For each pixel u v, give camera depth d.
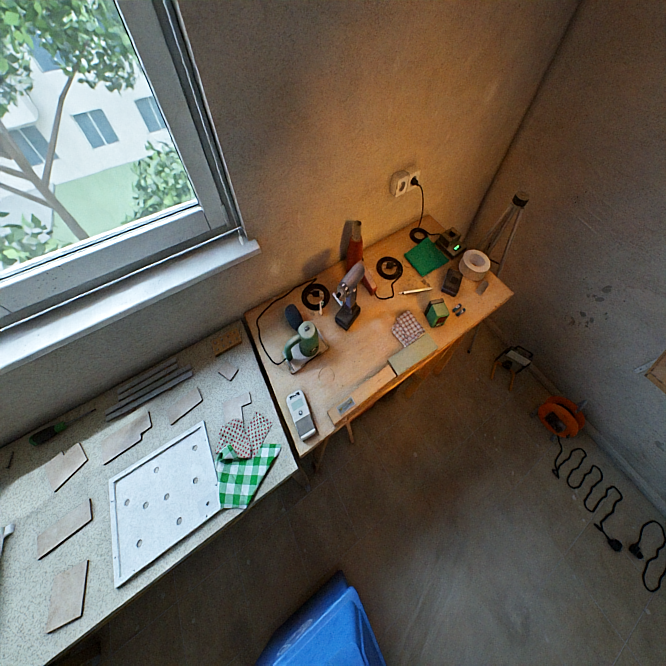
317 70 0.659
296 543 1.353
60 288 0.704
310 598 1.202
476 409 1.689
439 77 0.878
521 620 1.207
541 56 1.095
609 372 1.385
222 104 0.595
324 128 0.768
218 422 0.876
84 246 0.694
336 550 1.337
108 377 0.910
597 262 1.263
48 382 0.796
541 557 1.318
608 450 1.533
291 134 0.725
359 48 0.681
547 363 1.675
